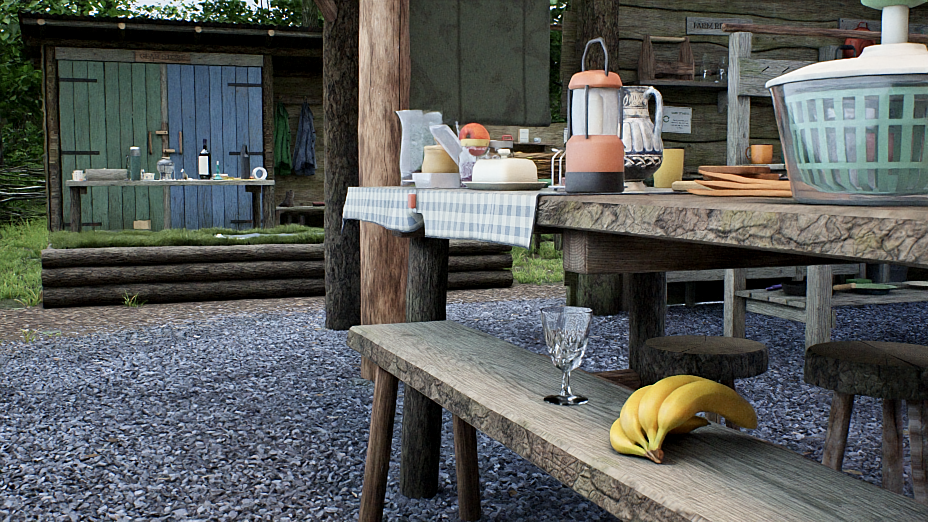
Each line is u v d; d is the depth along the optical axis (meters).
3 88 15.996
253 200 8.672
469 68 5.370
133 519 2.253
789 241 0.950
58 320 5.317
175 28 9.499
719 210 1.073
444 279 2.352
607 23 5.326
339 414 3.221
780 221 0.972
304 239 6.340
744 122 4.048
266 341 4.652
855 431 3.006
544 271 7.943
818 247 0.911
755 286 5.936
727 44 5.862
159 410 3.298
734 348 2.162
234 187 9.996
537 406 1.459
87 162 9.493
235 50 9.936
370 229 3.715
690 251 1.494
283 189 10.883
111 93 9.521
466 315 5.506
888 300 3.821
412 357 1.852
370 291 3.737
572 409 1.440
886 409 1.783
